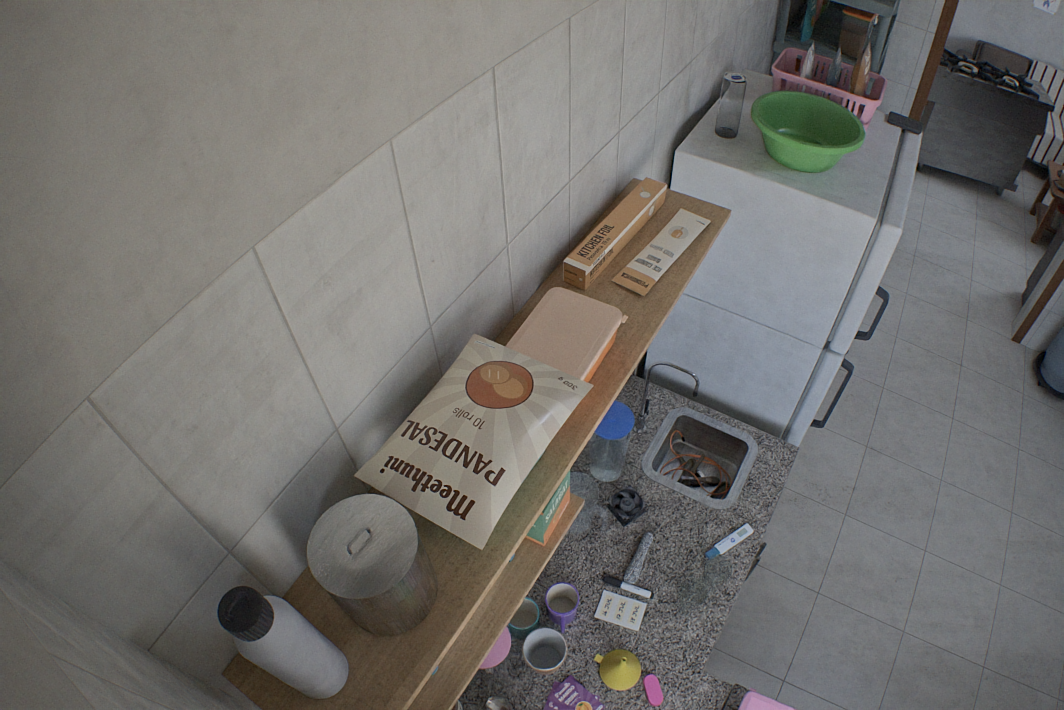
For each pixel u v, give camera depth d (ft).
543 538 3.765
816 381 5.696
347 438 2.695
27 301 1.242
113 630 1.823
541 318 3.379
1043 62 13.610
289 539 2.583
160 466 1.813
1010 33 13.666
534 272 3.705
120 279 1.461
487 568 2.758
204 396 1.884
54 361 1.364
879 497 8.697
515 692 4.736
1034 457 8.919
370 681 2.449
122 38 1.186
